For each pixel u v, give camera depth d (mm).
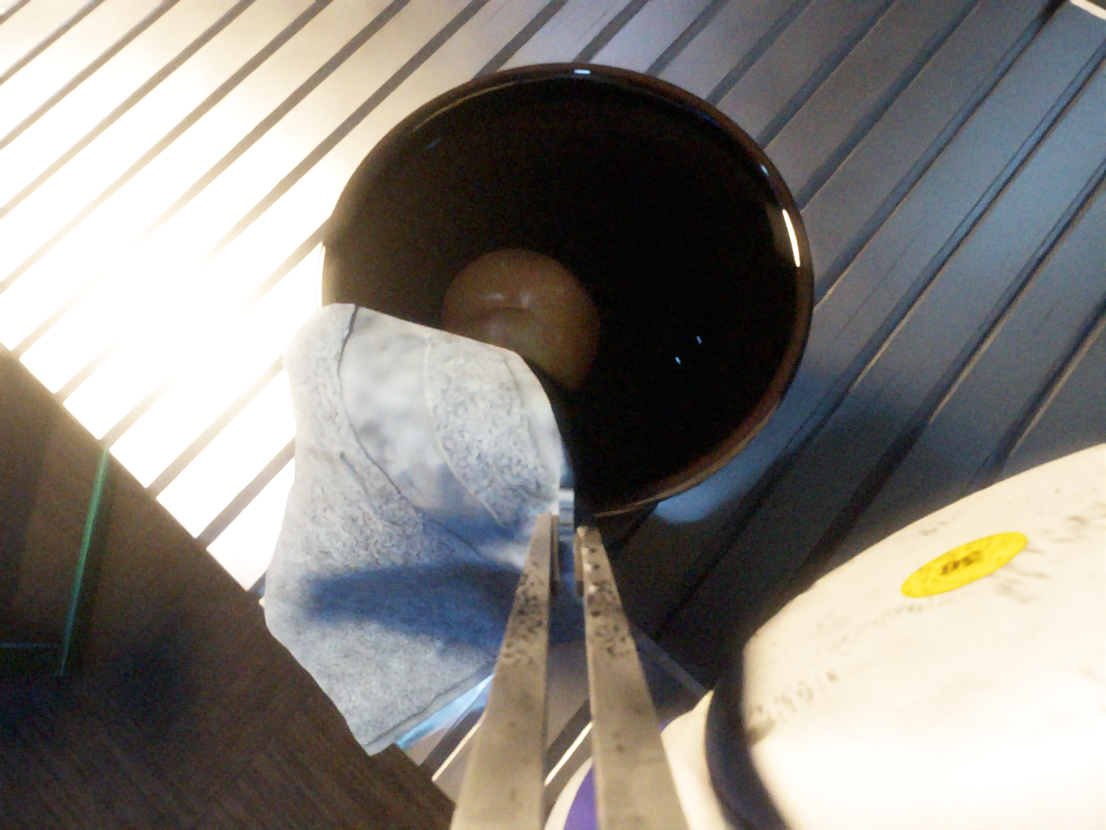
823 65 431
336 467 205
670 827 82
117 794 1024
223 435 379
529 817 84
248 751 1032
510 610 309
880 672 117
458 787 326
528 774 91
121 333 400
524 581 140
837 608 168
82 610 1074
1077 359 372
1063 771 77
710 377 307
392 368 185
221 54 451
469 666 334
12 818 1021
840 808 96
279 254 409
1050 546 126
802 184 407
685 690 333
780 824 108
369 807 1005
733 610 343
